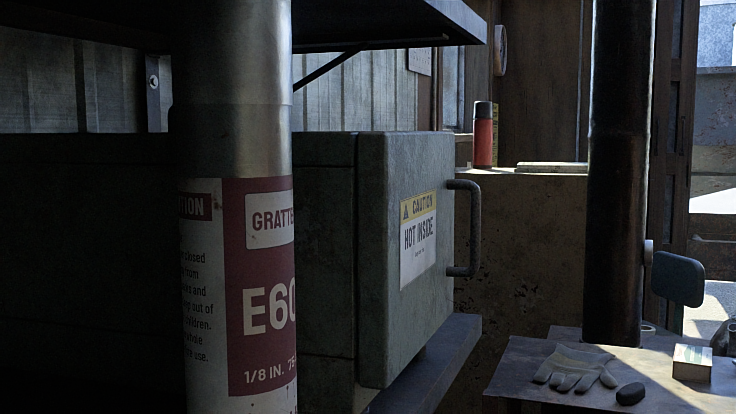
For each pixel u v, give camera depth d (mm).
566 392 1231
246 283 439
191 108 430
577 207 2229
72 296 666
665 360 1398
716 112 4575
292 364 475
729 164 4813
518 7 4073
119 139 623
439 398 729
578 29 3968
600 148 1713
